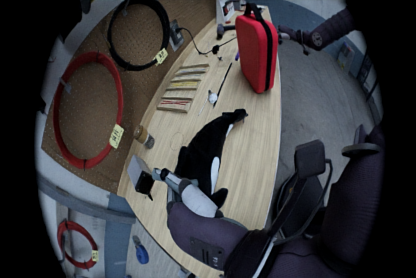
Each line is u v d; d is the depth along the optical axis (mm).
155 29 426
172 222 110
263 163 337
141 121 535
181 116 519
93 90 230
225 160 382
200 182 304
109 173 380
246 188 329
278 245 66
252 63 347
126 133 461
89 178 260
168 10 433
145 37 394
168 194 153
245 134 391
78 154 197
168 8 425
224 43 666
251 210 301
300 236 579
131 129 490
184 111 505
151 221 382
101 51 202
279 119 366
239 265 60
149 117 582
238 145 385
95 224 271
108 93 313
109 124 354
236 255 69
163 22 417
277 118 370
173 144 476
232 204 326
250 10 235
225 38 710
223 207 331
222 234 88
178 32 566
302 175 54
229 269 65
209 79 555
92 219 257
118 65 318
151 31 409
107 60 219
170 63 628
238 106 440
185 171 310
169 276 367
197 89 542
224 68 556
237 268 62
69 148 144
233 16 958
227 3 789
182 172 297
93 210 253
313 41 170
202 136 339
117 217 401
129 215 508
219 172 374
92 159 259
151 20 373
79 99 168
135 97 468
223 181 360
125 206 498
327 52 1286
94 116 266
